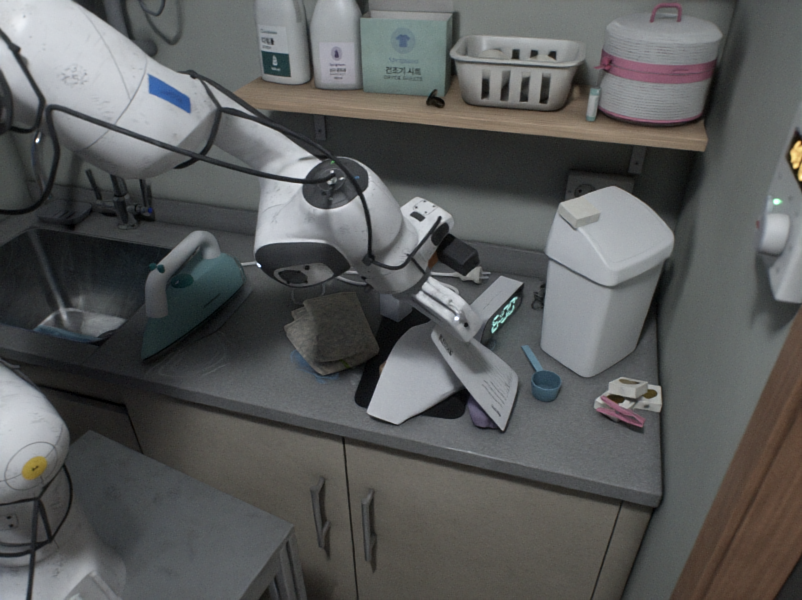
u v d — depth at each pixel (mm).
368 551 1141
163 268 1098
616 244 952
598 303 976
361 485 1107
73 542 744
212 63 1287
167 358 1133
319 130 1290
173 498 952
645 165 1143
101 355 1142
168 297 1143
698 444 744
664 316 1140
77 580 751
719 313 751
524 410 1015
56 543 720
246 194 1448
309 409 1024
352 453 1064
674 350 991
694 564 632
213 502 945
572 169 1182
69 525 733
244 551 878
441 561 1165
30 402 592
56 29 482
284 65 1093
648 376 1076
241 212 1464
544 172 1207
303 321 1180
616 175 1158
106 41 512
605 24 1034
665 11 998
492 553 1105
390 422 998
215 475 1231
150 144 551
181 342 1164
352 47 1040
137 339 1178
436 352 1003
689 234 1031
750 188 706
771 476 502
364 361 1106
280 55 1085
